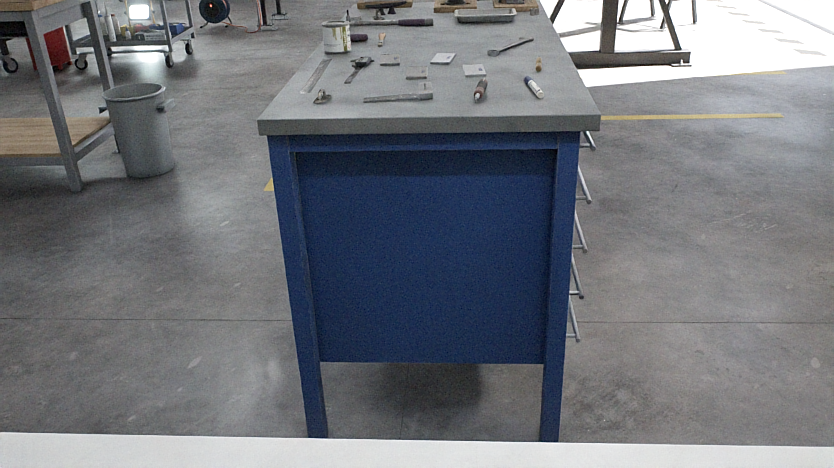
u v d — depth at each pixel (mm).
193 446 631
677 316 2363
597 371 2123
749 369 2105
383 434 1919
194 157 3880
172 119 4510
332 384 2115
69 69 5835
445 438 1897
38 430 1981
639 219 3012
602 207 3130
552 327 1683
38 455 628
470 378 2116
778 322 2312
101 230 3108
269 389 2105
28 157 3443
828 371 2083
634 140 3866
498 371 2141
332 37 1958
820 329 2269
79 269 2801
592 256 2744
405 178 1583
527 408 1990
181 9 8320
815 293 2456
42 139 3620
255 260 2814
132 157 3590
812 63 5157
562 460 601
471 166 1561
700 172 3439
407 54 1943
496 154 1544
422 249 1662
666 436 1873
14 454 630
